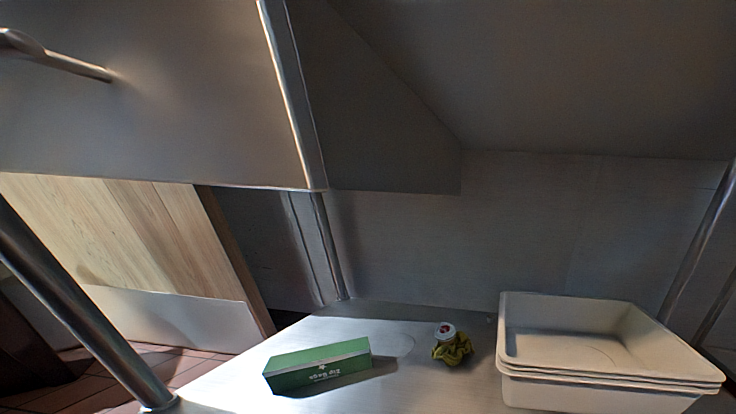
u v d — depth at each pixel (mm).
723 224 752
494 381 596
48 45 162
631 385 433
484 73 275
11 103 184
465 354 691
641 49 216
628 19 182
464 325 845
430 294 1015
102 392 776
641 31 194
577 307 751
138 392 441
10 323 686
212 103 166
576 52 226
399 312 907
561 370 437
